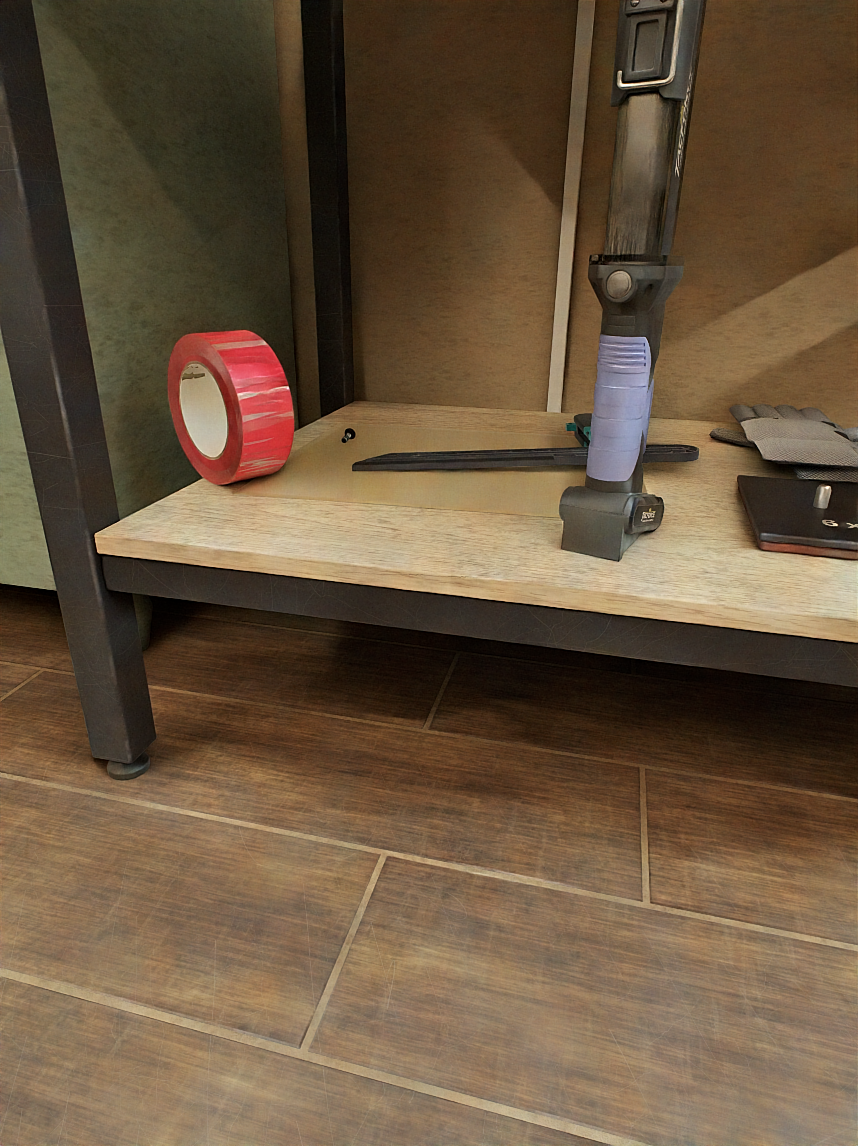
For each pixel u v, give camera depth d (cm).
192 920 47.3
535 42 83.3
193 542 49.4
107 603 53.3
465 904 48.7
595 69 82.9
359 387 104.4
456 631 46.9
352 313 100.6
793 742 65.6
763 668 42.7
